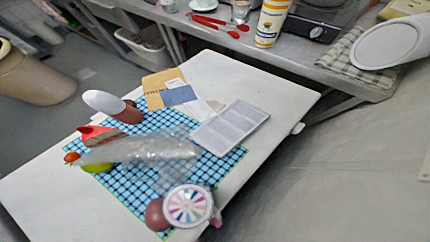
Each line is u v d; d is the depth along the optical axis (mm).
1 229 303
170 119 423
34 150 1255
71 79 1547
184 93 462
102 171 329
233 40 508
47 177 357
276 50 478
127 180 349
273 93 458
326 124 630
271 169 757
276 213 395
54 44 1927
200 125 411
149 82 490
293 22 479
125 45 1495
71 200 332
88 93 284
